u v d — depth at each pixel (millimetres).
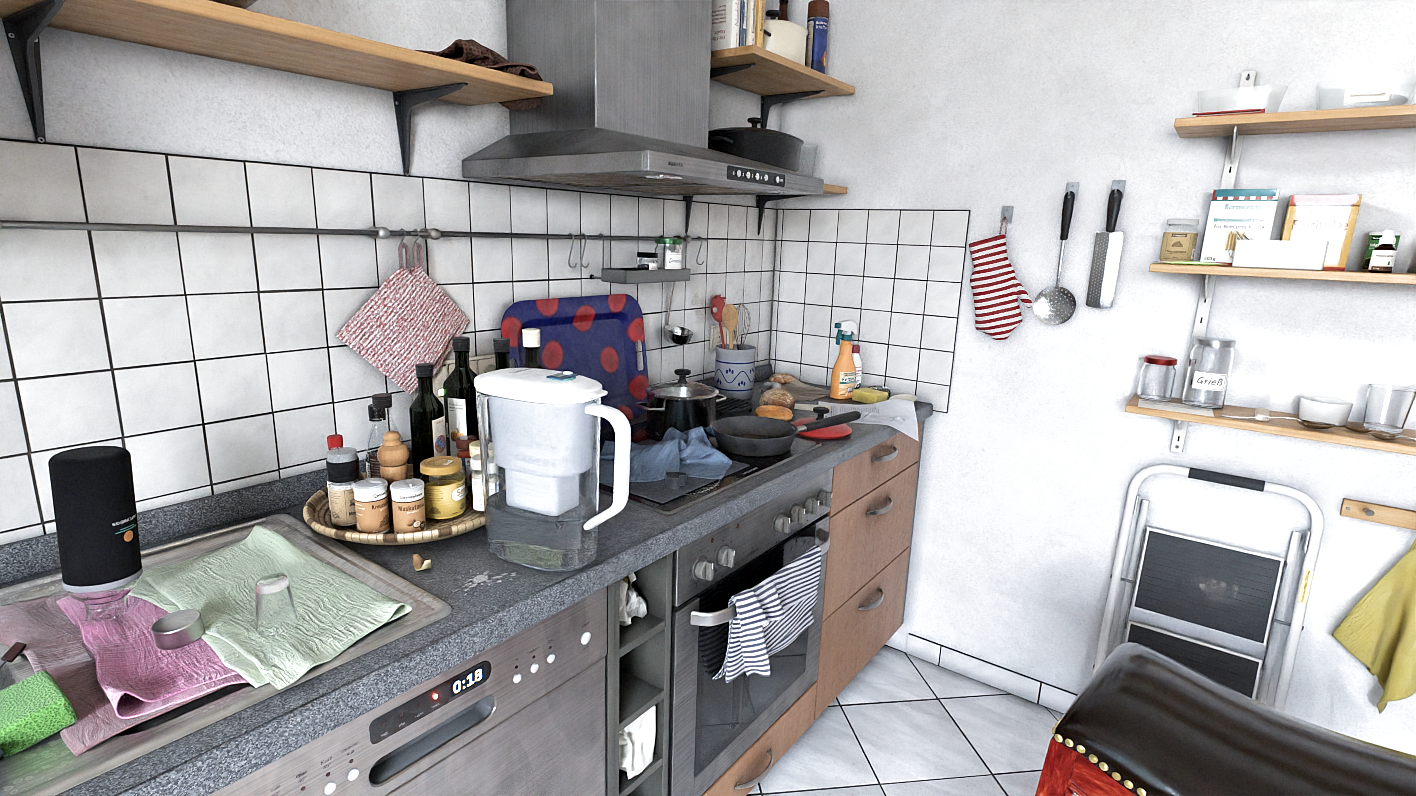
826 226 2271
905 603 2329
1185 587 1762
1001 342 2012
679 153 1211
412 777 852
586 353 1749
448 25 1345
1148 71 1705
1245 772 877
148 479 1074
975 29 1918
